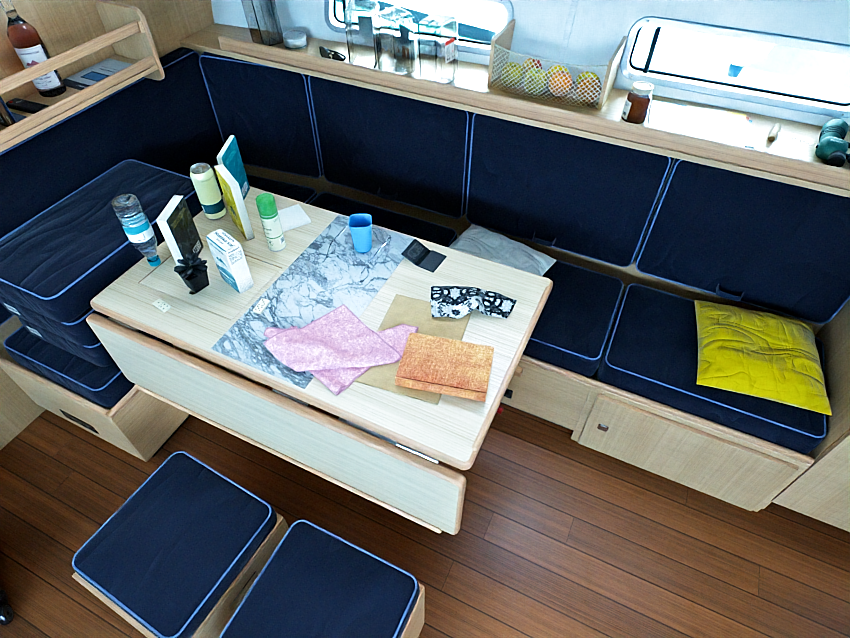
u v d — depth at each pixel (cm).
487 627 156.3
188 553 127.8
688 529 175.5
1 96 158.1
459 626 156.5
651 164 161.0
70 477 187.1
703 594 162.4
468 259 153.3
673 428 166.4
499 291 144.7
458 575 165.9
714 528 175.8
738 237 164.0
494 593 162.4
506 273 149.4
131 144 192.9
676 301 183.9
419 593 126.6
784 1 152.3
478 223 206.2
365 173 213.1
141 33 173.1
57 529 175.1
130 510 135.0
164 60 198.5
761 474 163.2
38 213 170.8
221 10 214.6
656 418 166.7
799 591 163.0
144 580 123.9
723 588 163.5
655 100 173.9
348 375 124.6
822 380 152.9
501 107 166.6
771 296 173.2
